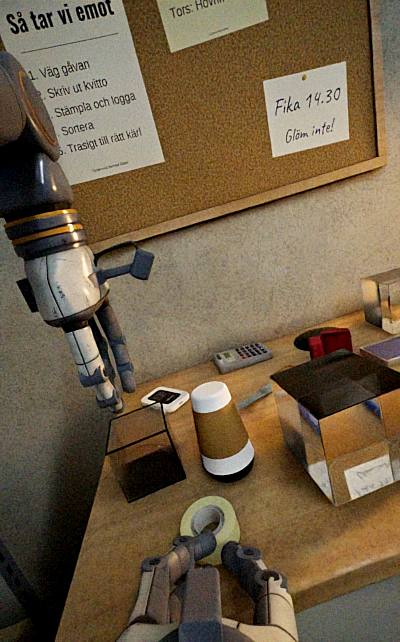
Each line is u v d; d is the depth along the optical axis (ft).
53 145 0.748
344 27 1.808
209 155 1.875
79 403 2.228
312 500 0.929
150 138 1.799
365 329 1.994
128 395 2.109
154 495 1.140
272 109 1.859
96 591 0.866
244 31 1.735
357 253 2.245
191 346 2.242
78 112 1.712
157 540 0.956
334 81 1.872
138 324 2.136
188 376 2.117
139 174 1.844
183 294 2.128
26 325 2.020
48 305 0.742
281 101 1.855
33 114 0.664
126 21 1.641
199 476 1.165
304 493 0.960
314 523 0.860
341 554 0.768
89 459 2.367
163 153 1.833
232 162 1.907
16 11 1.566
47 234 0.735
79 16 1.608
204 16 1.687
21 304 1.979
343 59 1.851
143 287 2.072
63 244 0.758
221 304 2.190
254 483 1.055
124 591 0.841
